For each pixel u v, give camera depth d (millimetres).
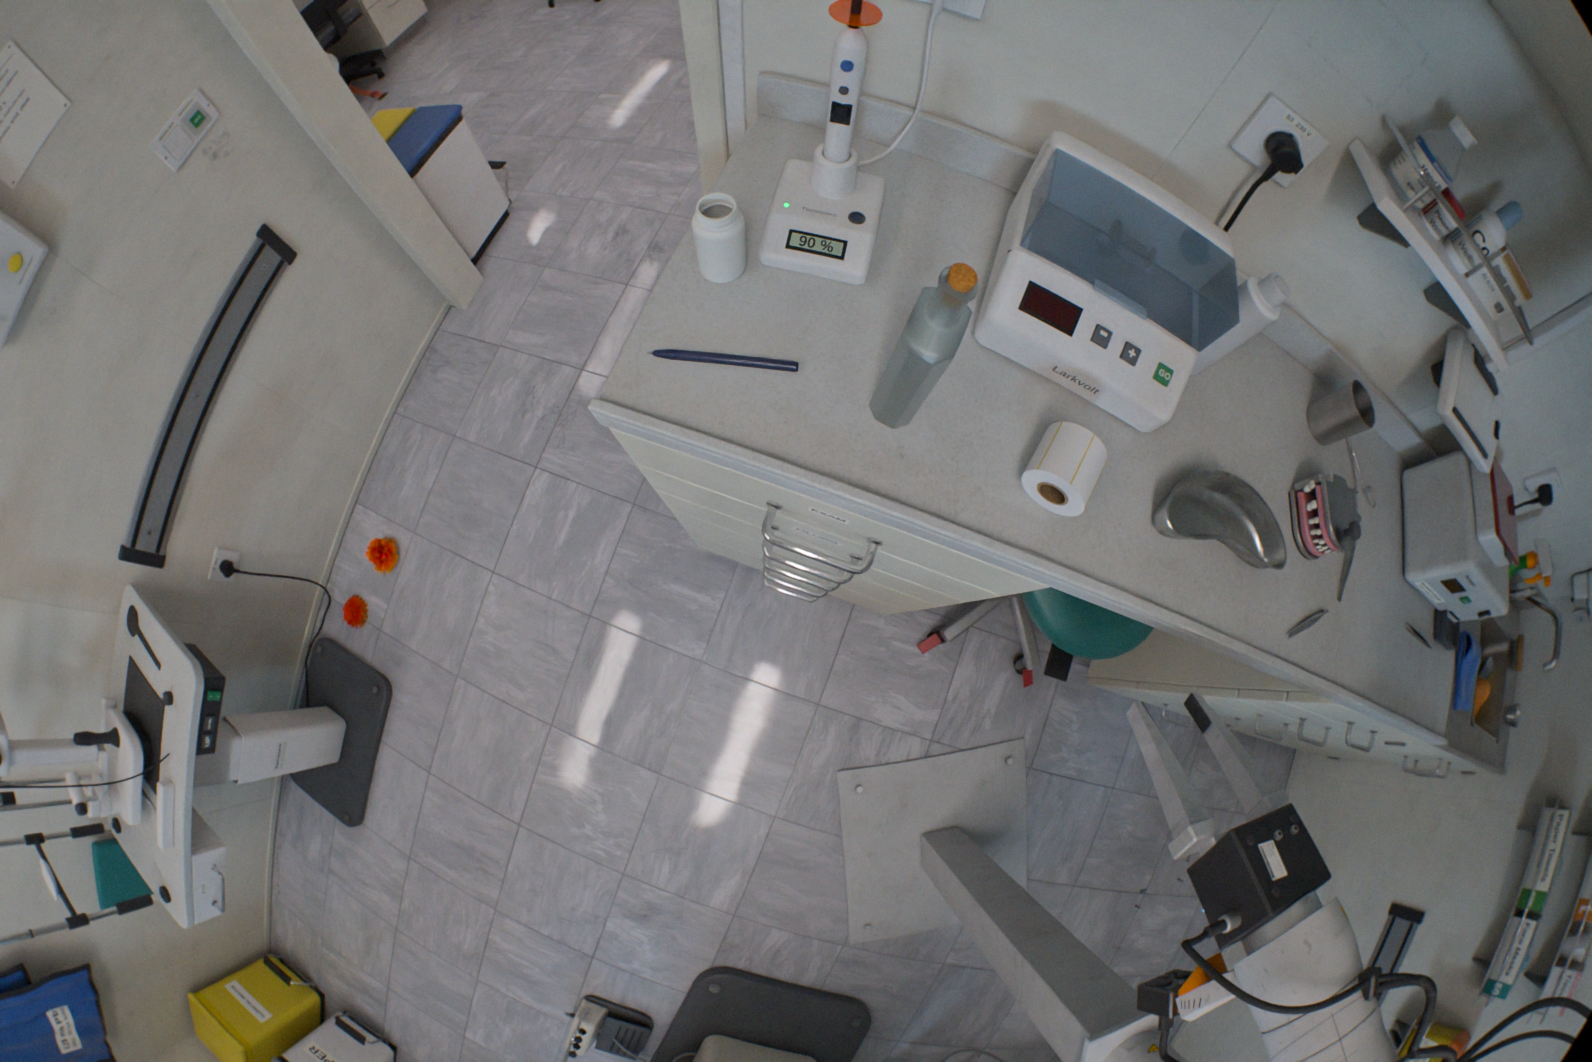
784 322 483
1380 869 602
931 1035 1047
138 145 338
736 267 474
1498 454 283
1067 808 1184
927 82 442
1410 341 324
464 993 1067
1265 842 183
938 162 528
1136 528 442
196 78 375
